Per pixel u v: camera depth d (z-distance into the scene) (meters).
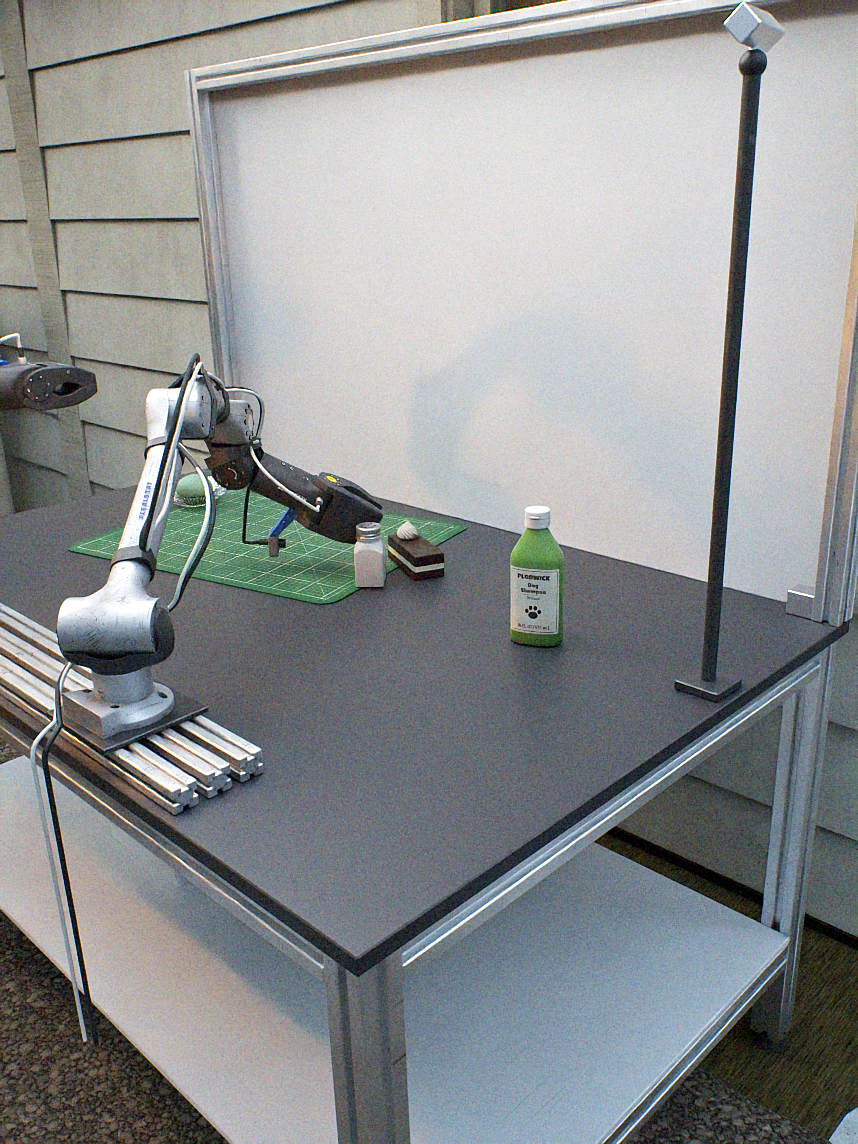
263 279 2.192
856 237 1.276
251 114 2.077
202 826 1.022
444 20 1.998
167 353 3.022
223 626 1.500
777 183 1.367
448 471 1.952
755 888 2.051
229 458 1.586
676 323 1.528
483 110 1.671
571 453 1.733
